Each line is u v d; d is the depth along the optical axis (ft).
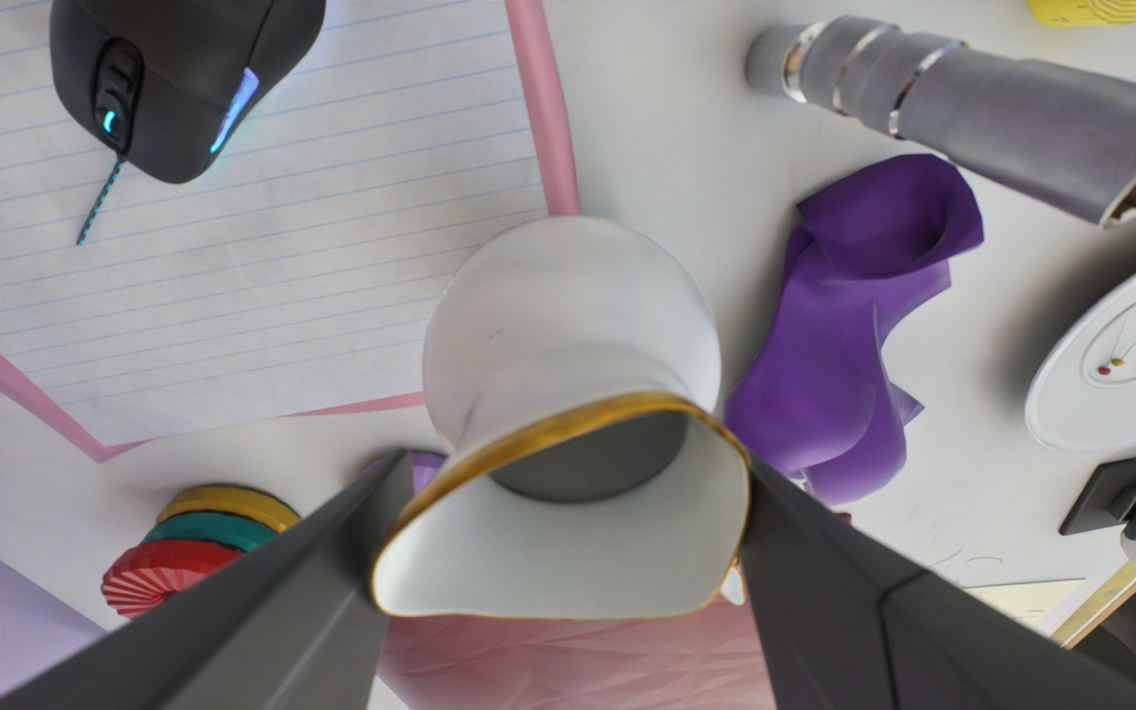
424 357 0.344
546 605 0.311
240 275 0.508
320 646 0.195
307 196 0.466
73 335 0.534
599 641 1.054
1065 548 0.990
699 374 0.326
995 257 0.567
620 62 0.422
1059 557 1.010
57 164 0.433
